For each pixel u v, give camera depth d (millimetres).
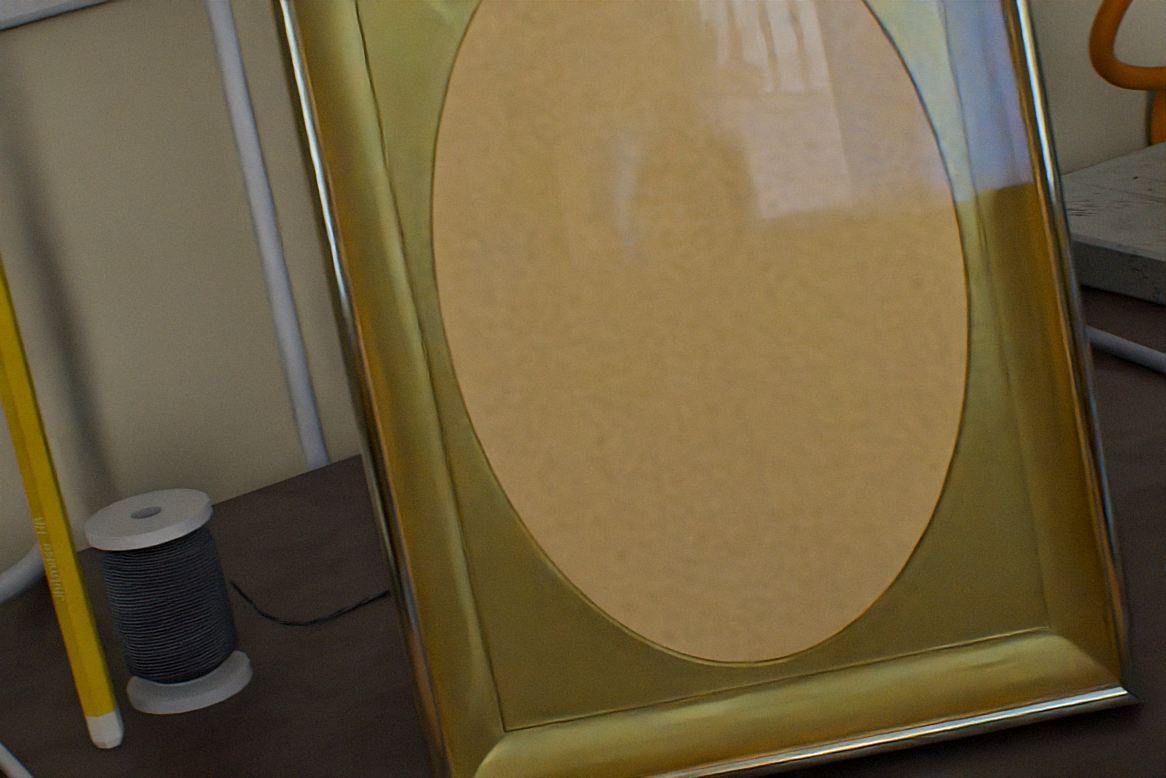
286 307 762
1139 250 750
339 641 631
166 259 769
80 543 772
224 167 772
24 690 637
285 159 781
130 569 599
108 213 758
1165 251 743
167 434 779
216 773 573
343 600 655
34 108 743
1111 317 748
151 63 756
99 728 593
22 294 751
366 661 616
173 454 781
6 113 739
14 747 605
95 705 591
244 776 569
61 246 754
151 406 775
